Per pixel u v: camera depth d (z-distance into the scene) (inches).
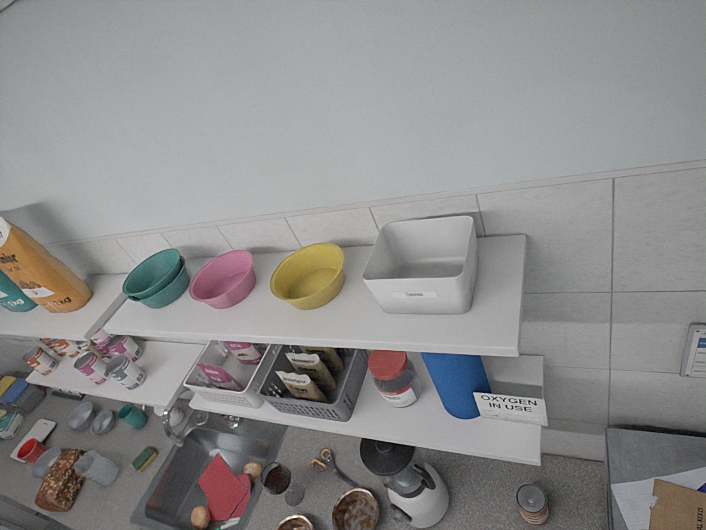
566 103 22.48
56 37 30.04
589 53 20.51
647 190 24.30
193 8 25.32
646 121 21.81
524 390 35.74
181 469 71.55
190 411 76.66
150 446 74.05
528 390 35.61
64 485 70.12
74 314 48.63
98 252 50.54
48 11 28.68
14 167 43.58
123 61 29.71
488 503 48.50
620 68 20.53
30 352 67.16
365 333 27.70
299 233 36.61
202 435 74.55
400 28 22.49
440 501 47.66
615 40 19.79
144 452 71.95
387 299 26.82
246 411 45.34
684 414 37.28
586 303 31.84
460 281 23.68
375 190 30.75
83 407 86.75
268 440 65.85
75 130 36.48
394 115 26.15
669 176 23.34
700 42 18.77
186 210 39.43
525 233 29.16
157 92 30.72
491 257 28.44
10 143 40.85
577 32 20.06
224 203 37.03
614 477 36.12
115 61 29.92
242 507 64.93
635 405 38.59
